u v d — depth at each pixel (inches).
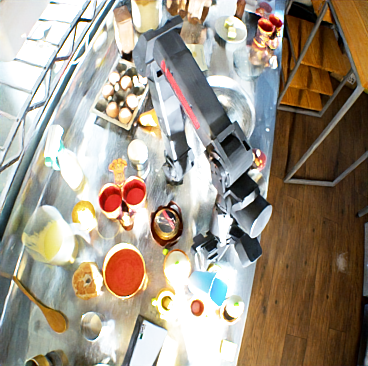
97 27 34.74
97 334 25.00
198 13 36.88
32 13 7.94
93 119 33.00
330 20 52.21
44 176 28.78
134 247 26.41
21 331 23.88
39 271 26.30
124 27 32.33
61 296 25.82
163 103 21.76
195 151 32.97
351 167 64.32
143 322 23.66
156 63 19.44
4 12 6.22
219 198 19.63
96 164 31.08
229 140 17.12
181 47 17.13
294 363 57.54
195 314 26.14
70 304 25.70
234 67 38.24
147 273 27.77
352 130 83.09
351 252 68.40
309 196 72.61
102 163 31.20
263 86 37.70
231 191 17.89
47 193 29.24
